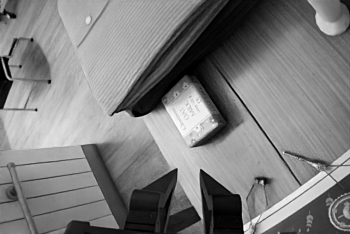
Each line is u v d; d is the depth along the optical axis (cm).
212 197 18.6
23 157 139.7
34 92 234.9
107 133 173.8
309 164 32.5
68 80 200.6
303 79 32.9
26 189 129.7
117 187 169.1
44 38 225.4
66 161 157.8
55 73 212.3
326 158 31.2
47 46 221.6
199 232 134.3
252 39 36.8
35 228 111.3
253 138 36.9
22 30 255.8
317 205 31.7
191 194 42.9
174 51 34.4
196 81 40.8
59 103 208.2
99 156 177.2
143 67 34.7
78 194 149.1
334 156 30.6
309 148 32.5
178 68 39.9
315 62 31.9
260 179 36.3
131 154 161.4
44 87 223.3
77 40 42.8
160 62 35.7
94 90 40.6
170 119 45.1
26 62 246.7
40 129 227.9
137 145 158.5
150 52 33.5
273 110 35.3
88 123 185.6
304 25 32.5
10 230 111.1
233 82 38.6
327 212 30.9
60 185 145.0
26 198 126.9
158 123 46.6
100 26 39.6
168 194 22.0
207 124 38.0
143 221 17.6
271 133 35.4
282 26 34.2
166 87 42.8
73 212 139.7
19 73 256.6
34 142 235.5
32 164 141.0
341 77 30.0
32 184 133.8
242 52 37.7
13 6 275.6
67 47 202.2
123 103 39.0
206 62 41.1
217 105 40.1
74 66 196.0
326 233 30.8
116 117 168.7
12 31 272.9
